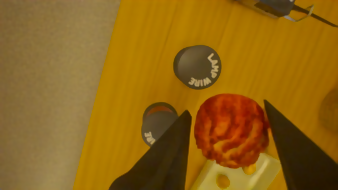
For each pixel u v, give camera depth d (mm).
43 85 1102
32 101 1118
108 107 288
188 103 298
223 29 275
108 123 294
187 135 131
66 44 1060
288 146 79
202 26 272
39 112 1137
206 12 268
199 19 269
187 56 231
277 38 285
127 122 297
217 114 109
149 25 266
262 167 335
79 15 1030
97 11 1033
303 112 319
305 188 62
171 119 248
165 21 266
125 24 263
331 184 60
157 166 100
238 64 290
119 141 303
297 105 315
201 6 265
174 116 248
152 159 106
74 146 1207
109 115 292
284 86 305
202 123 117
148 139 252
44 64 1075
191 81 238
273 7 238
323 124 326
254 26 278
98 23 1048
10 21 1008
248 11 272
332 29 289
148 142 253
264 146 106
